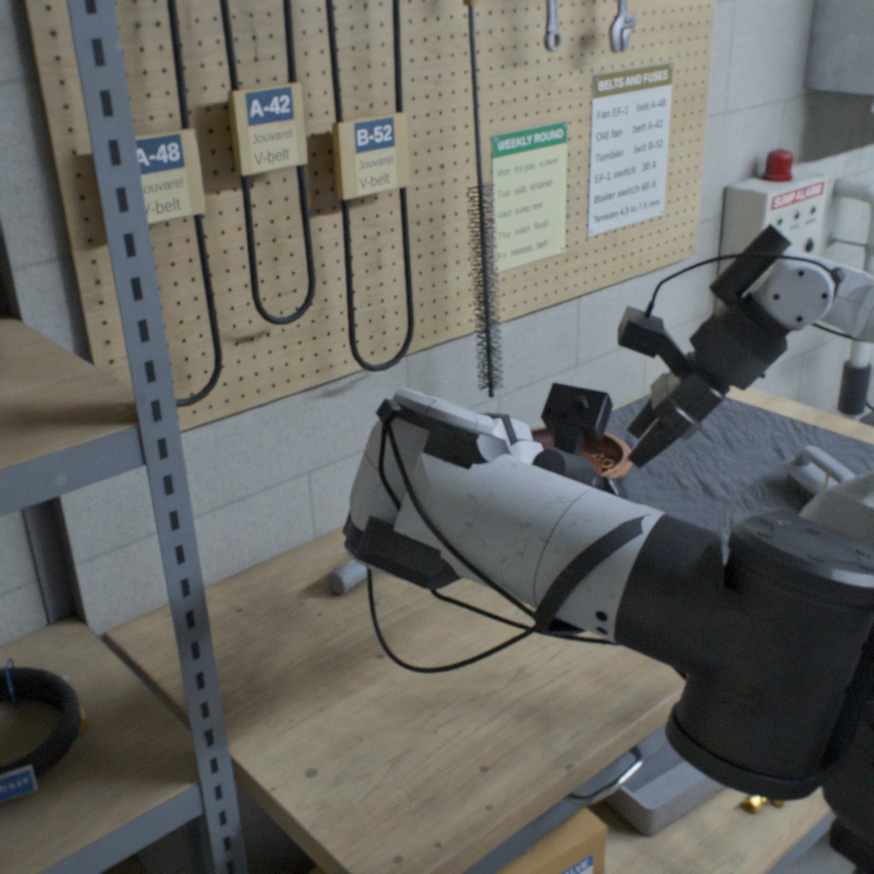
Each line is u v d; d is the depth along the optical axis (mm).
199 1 1255
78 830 1075
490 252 1707
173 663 1394
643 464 1216
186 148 1249
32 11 1136
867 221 2539
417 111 1520
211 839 1165
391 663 1379
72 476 918
